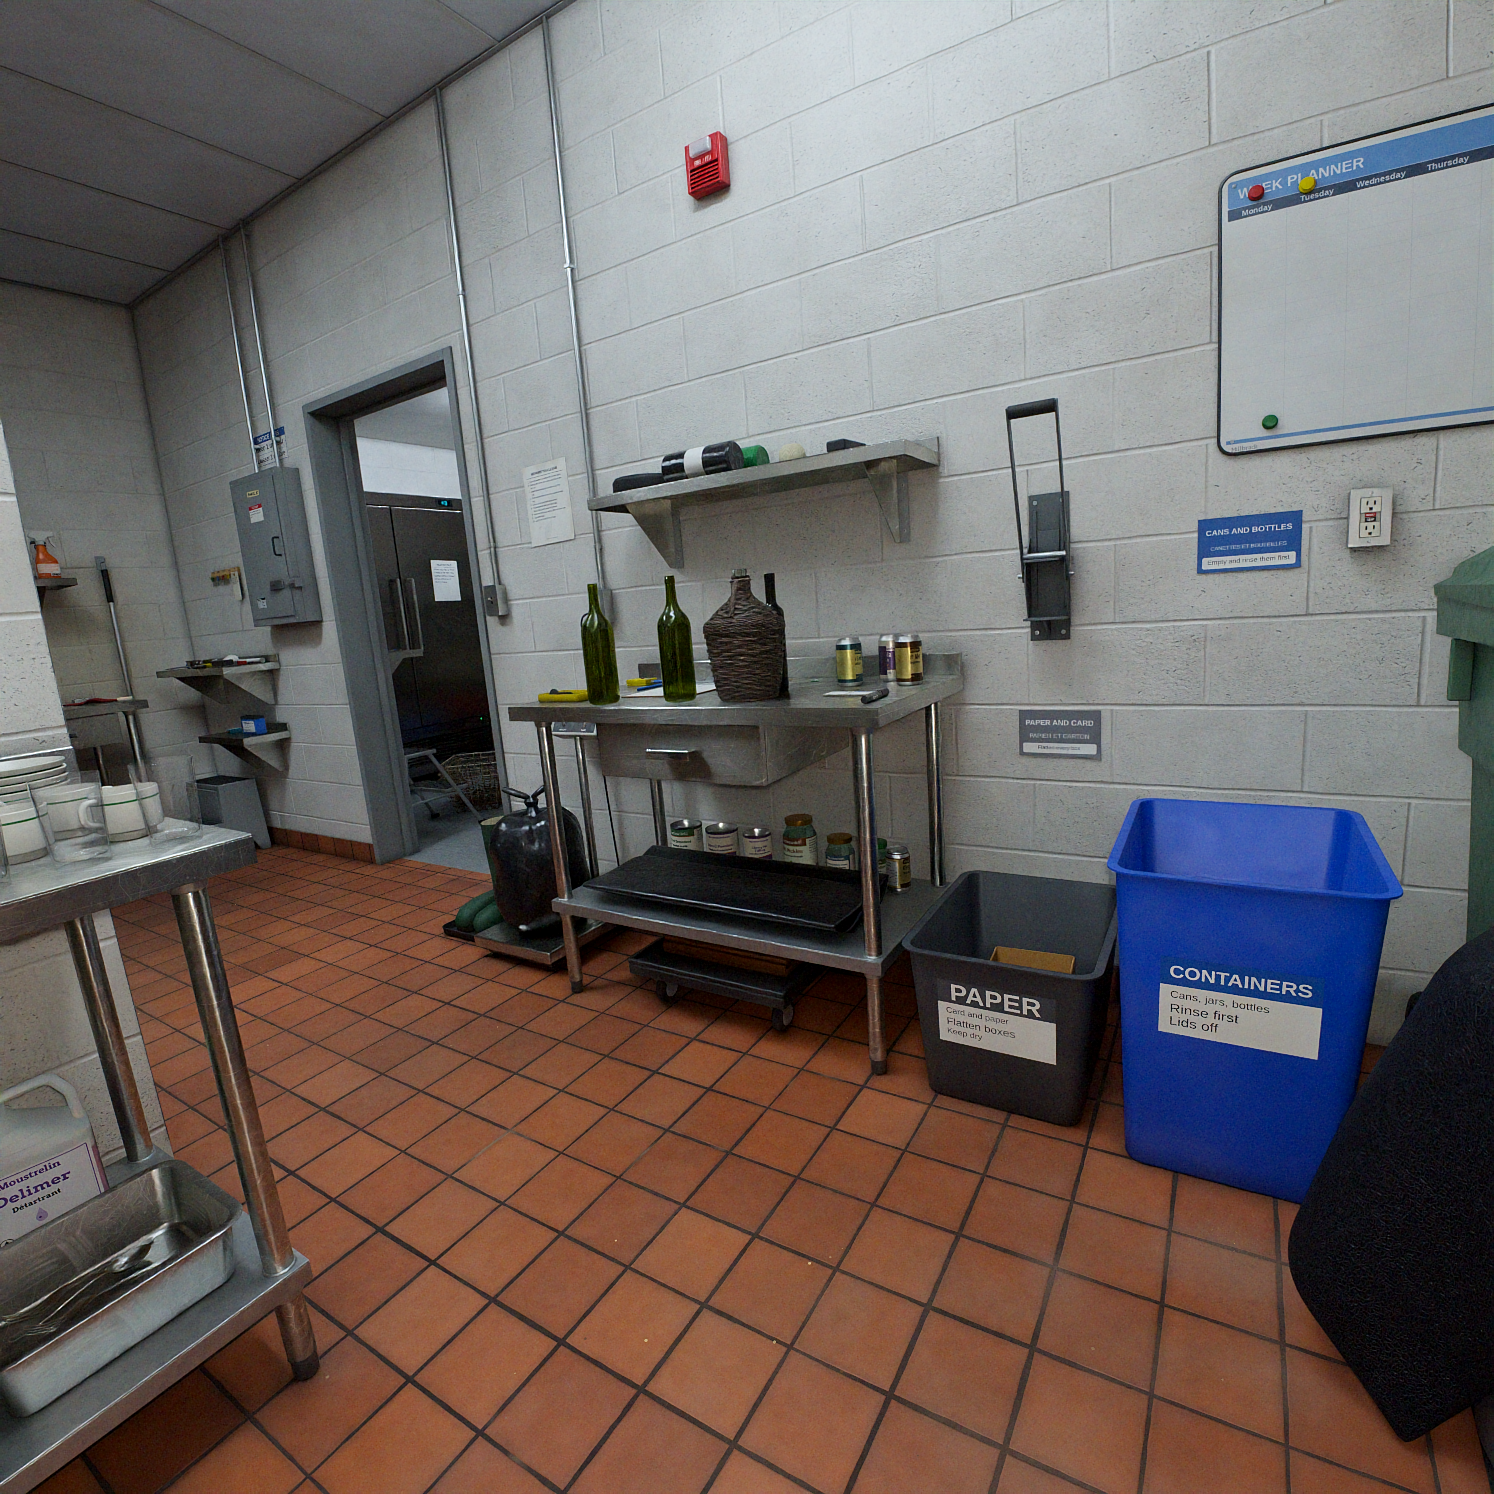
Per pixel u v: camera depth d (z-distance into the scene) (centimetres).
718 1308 121.9
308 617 357.2
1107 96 164.9
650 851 243.9
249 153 287.7
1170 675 181.9
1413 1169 88.6
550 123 242.3
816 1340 115.0
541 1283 129.0
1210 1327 110.9
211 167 293.6
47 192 295.8
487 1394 109.9
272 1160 164.6
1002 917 202.9
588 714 199.1
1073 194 172.3
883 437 206.8
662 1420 104.6
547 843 248.8
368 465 581.7
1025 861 209.1
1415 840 162.6
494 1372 113.3
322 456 343.8
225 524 394.6
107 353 398.9
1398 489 152.8
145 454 416.6
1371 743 163.6
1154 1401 101.2
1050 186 174.4
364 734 366.4
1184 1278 119.5
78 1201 116.2
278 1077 196.8
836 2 190.1
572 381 257.9
